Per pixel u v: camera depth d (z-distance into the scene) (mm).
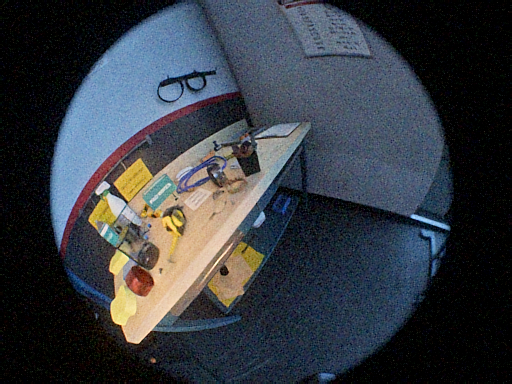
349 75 327
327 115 639
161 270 193
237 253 915
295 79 570
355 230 828
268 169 365
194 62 459
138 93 304
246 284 699
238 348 379
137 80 252
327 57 317
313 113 694
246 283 705
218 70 628
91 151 186
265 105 864
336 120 620
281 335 429
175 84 455
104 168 282
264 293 747
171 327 174
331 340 245
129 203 424
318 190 1167
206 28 298
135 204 454
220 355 311
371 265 532
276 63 530
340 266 681
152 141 486
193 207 344
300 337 371
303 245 957
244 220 401
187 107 584
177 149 624
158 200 450
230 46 506
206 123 730
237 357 299
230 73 718
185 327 223
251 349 364
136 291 111
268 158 422
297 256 903
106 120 212
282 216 1054
